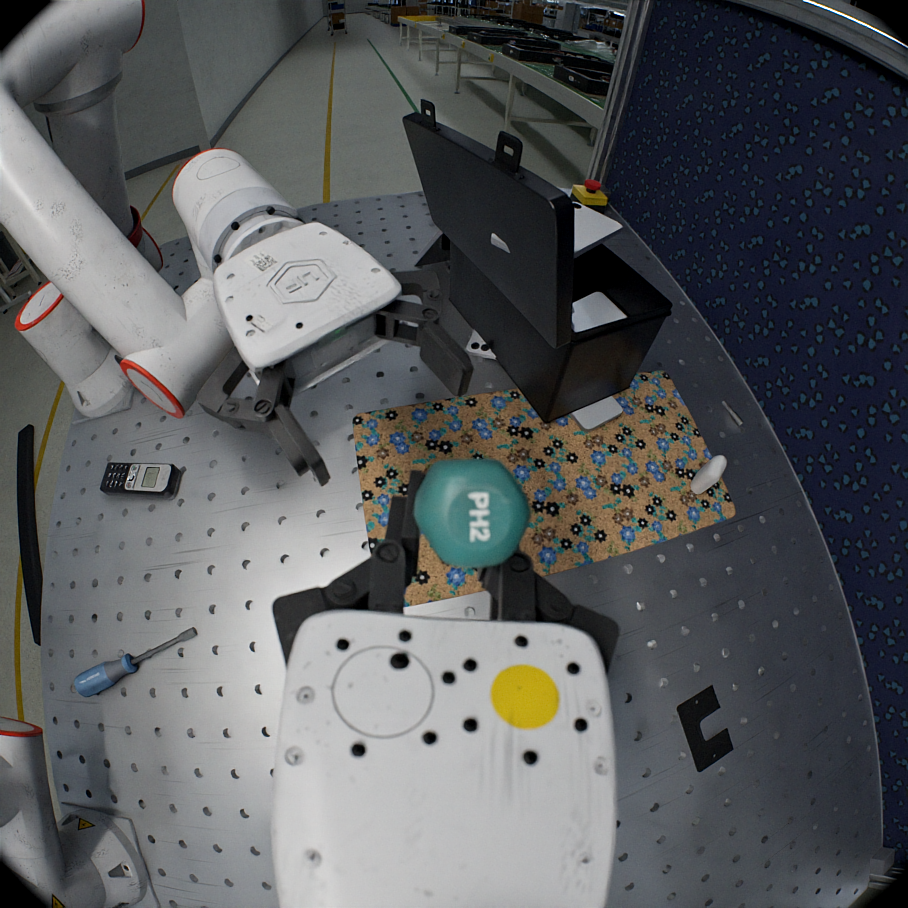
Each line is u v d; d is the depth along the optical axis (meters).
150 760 0.326
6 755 0.159
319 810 0.074
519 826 0.075
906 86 0.147
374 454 0.538
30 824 0.137
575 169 2.826
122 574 0.434
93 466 0.505
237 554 0.465
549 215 0.274
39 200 0.172
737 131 0.467
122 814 0.278
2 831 0.103
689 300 0.748
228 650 0.409
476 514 0.108
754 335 0.600
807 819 0.295
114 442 0.527
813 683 0.399
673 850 0.306
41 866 0.114
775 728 0.374
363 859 0.065
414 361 0.619
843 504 0.462
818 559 0.490
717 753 0.365
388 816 0.074
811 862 0.252
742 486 0.546
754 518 0.521
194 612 0.425
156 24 1.647
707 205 0.611
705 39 0.410
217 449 0.532
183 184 0.250
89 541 0.449
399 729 0.093
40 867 0.112
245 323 0.204
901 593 0.346
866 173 0.282
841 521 0.467
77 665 0.364
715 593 0.468
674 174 0.662
